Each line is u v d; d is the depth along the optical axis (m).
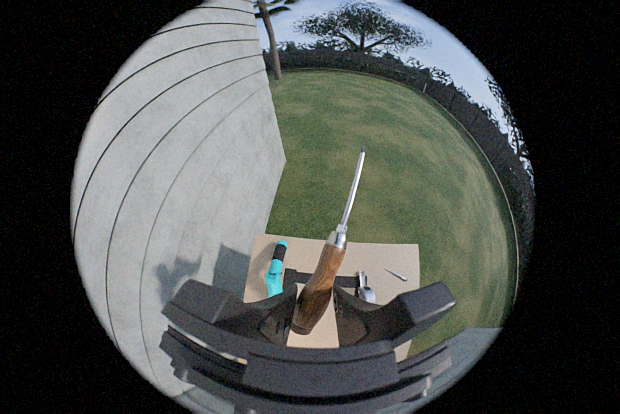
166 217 0.354
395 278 0.354
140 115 0.143
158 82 0.133
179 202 0.413
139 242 0.227
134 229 0.211
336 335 0.294
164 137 0.279
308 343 0.288
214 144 0.553
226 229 0.754
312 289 0.111
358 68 6.007
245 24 0.237
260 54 0.581
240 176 0.847
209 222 0.604
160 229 0.326
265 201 1.321
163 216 0.341
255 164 1.028
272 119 1.153
